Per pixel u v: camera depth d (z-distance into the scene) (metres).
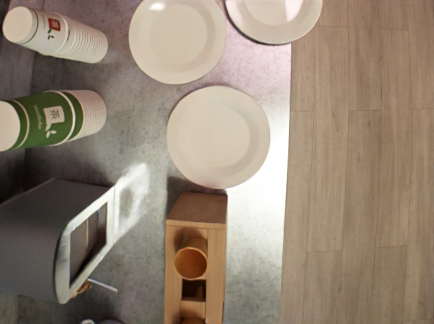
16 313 0.352
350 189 1.230
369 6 1.406
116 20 0.459
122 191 0.405
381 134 1.282
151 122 0.428
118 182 0.408
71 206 0.319
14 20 0.273
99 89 0.436
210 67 0.428
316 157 1.262
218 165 0.410
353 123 1.293
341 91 1.323
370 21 1.391
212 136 0.418
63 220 0.282
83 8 0.462
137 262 0.382
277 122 0.430
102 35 0.443
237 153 0.414
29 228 0.263
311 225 1.197
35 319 0.356
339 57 1.354
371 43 1.369
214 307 0.287
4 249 0.249
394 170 1.246
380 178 1.239
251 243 0.392
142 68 0.427
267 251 0.389
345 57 1.355
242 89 0.439
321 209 1.212
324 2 1.407
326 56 1.355
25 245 0.252
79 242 0.312
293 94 1.320
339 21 1.389
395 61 1.352
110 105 0.431
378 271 1.146
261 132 0.412
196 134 0.419
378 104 1.310
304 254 1.168
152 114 0.430
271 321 0.365
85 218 0.313
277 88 0.440
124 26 0.457
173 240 0.304
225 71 0.444
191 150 0.414
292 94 1.320
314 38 1.371
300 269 1.153
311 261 1.160
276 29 0.446
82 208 0.319
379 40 1.372
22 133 0.249
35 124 0.268
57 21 0.317
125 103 0.433
